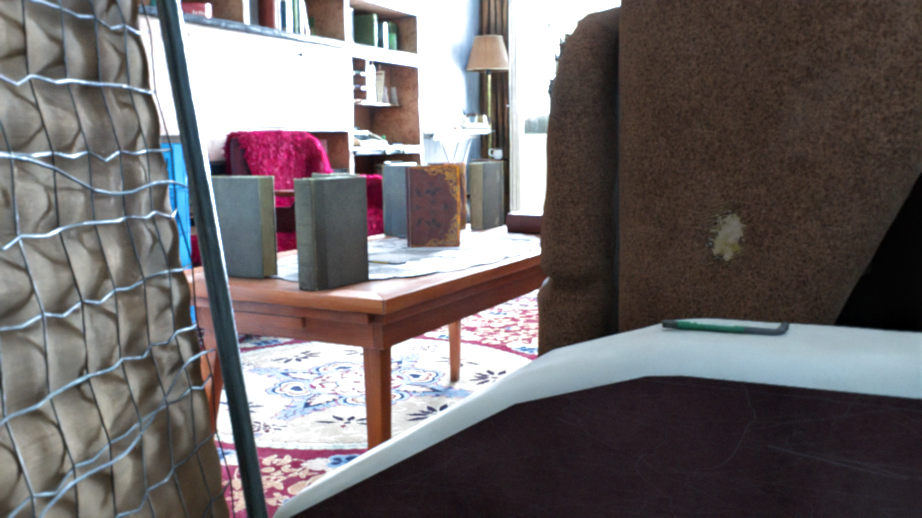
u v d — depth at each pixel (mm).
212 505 1059
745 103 993
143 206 1003
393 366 2985
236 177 1684
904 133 928
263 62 4240
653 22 1034
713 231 1032
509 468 735
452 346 2745
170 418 988
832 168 961
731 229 1022
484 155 7652
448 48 7065
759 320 1020
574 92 1096
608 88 1107
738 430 651
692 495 671
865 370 612
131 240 949
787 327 694
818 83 957
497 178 2625
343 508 813
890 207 955
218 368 1787
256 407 2542
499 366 2963
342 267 1588
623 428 687
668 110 1036
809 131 967
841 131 953
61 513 771
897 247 2251
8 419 726
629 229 1087
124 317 919
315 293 1518
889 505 613
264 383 2797
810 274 987
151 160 1030
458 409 760
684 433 668
